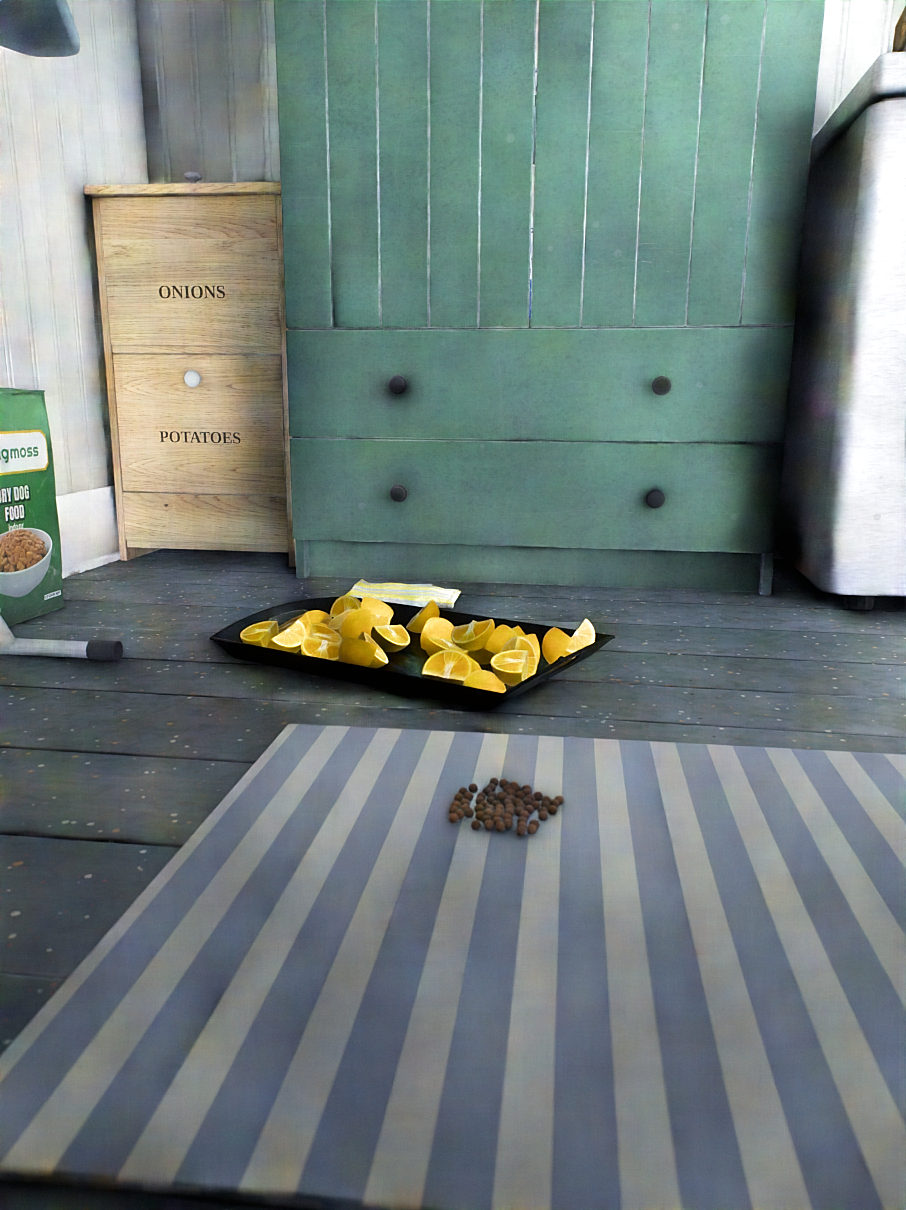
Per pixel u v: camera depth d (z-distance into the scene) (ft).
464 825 2.686
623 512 5.843
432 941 2.123
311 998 1.925
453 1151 1.547
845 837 2.638
